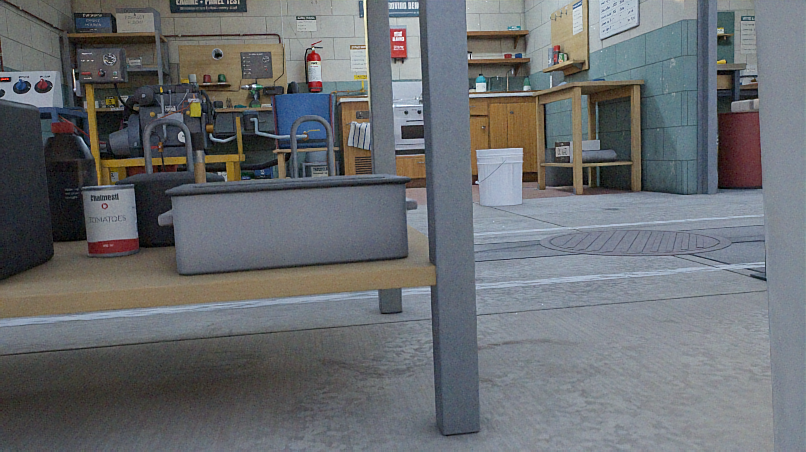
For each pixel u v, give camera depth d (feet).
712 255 6.665
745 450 2.496
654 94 15.072
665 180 14.834
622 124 16.653
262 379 3.545
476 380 2.731
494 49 23.166
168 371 3.754
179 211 2.664
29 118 3.132
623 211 11.304
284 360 3.860
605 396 3.090
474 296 2.695
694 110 13.995
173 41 21.482
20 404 3.334
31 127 3.149
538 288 5.499
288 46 22.063
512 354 3.779
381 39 4.668
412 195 17.885
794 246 1.474
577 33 18.817
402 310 4.888
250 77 21.422
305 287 2.599
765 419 2.761
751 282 5.361
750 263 6.140
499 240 8.452
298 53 22.136
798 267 1.468
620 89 16.107
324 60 22.291
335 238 2.805
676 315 4.458
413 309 4.965
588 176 18.822
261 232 2.738
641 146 15.789
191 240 2.683
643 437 2.644
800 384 1.497
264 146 22.255
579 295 5.177
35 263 3.111
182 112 14.907
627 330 4.156
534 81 22.643
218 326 4.721
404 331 4.367
